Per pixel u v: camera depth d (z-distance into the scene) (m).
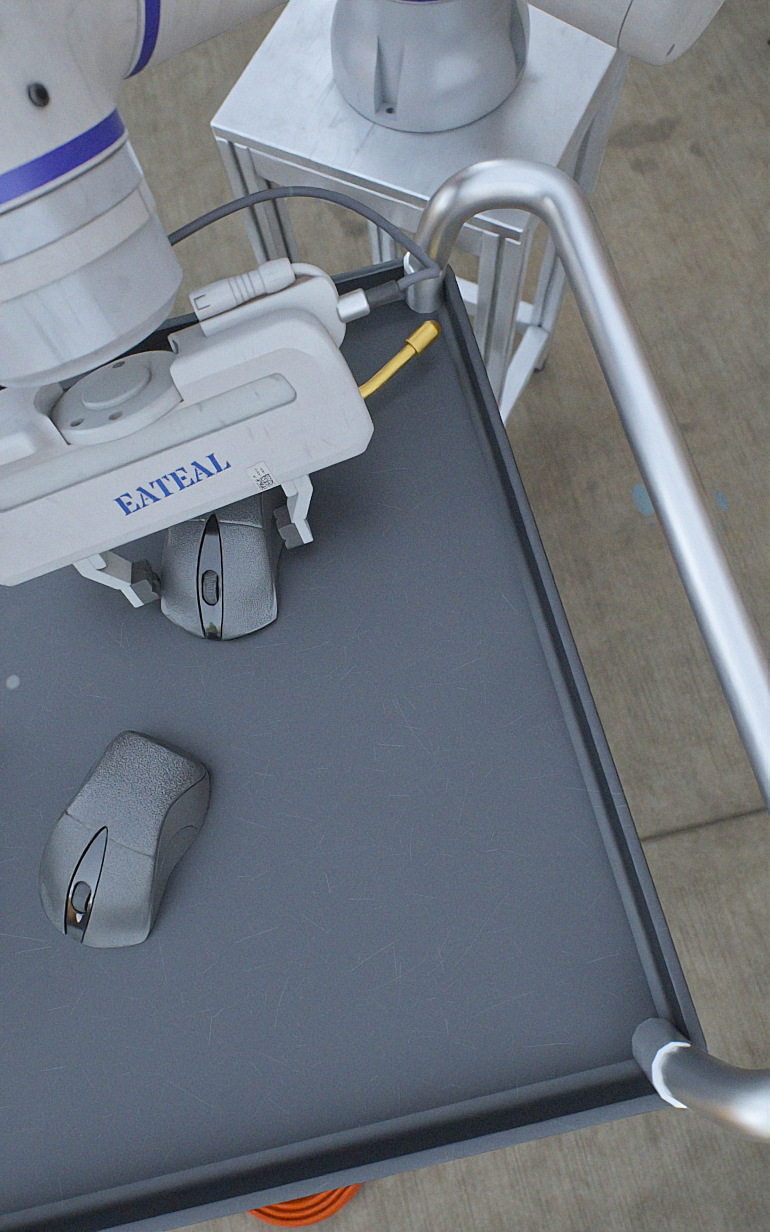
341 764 0.360
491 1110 0.314
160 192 1.525
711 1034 1.051
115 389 0.296
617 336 0.312
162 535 0.400
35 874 0.358
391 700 0.367
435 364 0.414
